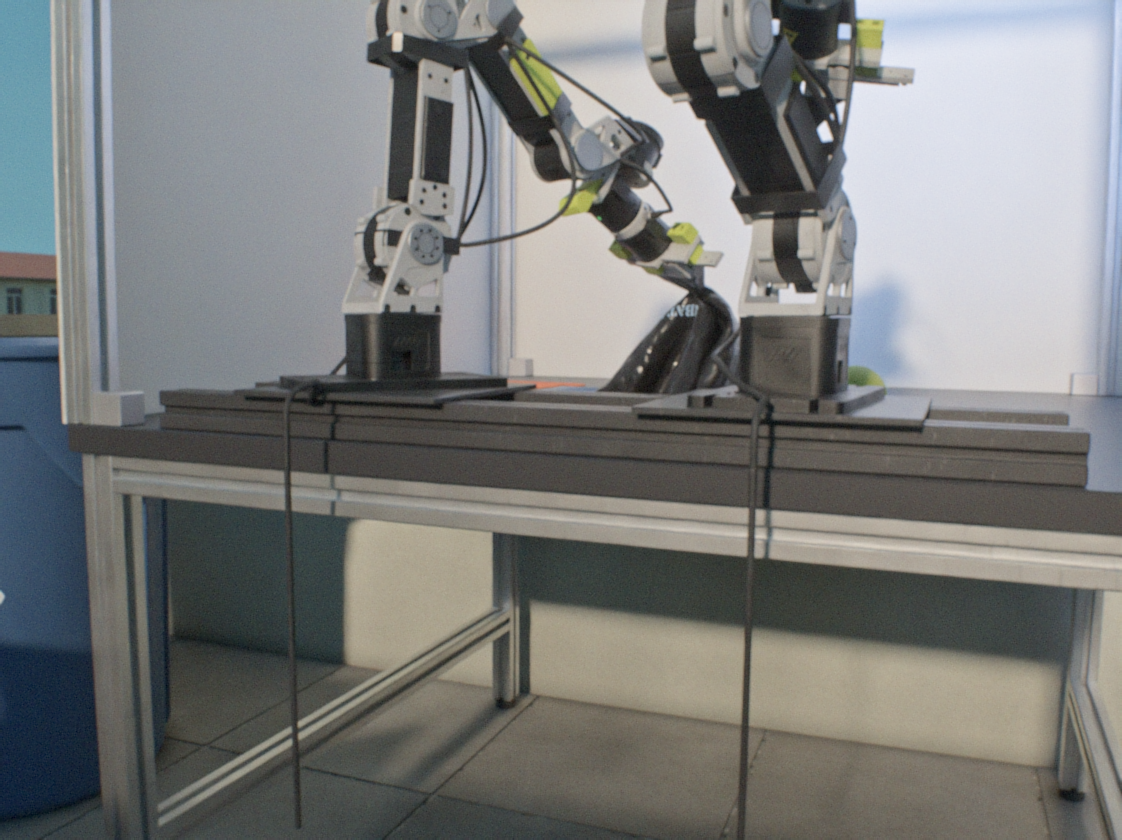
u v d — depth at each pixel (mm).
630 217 1195
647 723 1992
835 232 817
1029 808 1629
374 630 2282
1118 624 1719
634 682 2062
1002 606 1787
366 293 1585
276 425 961
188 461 994
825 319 804
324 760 1806
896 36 1696
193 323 1228
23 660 1531
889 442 743
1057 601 1753
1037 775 1757
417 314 977
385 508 918
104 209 1041
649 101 1875
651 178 1146
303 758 1392
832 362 811
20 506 1505
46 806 1576
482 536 2158
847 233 831
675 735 1934
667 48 672
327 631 2331
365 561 2273
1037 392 1733
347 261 1532
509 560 2021
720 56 657
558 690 2127
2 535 1495
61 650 1569
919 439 734
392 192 1014
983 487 709
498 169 1972
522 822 1590
